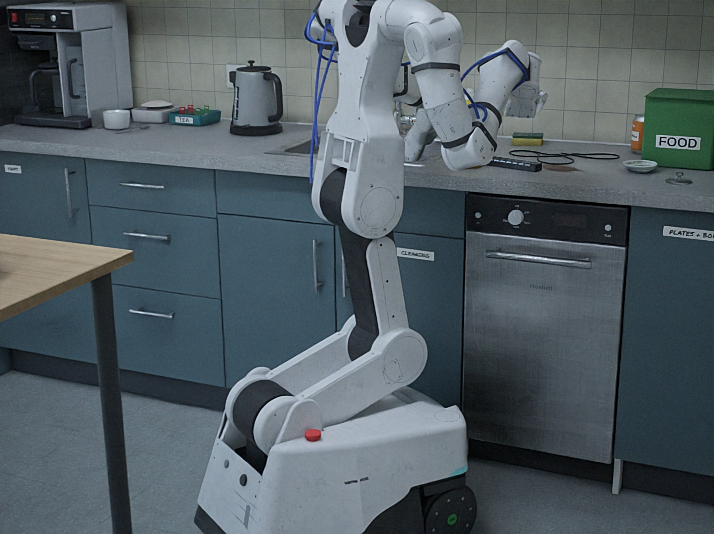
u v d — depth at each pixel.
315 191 2.645
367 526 2.557
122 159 3.356
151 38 3.922
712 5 3.090
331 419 2.632
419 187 2.998
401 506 2.605
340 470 2.532
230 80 3.793
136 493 3.066
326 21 2.598
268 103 3.536
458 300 3.046
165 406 3.641
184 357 3.525
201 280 3.407
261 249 3.278
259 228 3.259
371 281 2.641
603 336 2.883
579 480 3.111
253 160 3.156
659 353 2.841
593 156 3.142
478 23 3.393
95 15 3.682
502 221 2.907
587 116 3.331
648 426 2.912
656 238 2.758
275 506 2.514
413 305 3.111
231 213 3.287
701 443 2.862
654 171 2.930
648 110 2.953
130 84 3.911
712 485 2.951
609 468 3.076
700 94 2.953
